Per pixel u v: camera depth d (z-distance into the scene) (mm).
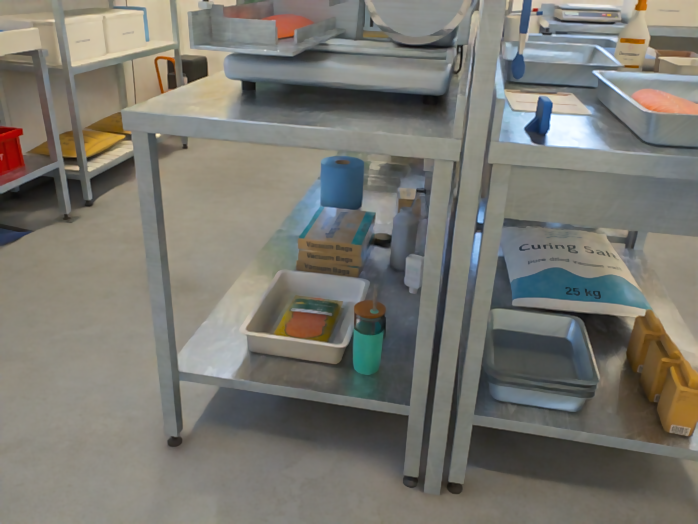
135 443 1690
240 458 1653
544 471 1655
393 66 1433
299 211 2692
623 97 1292
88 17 3170
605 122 1362
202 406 1837
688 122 1156
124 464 1621
